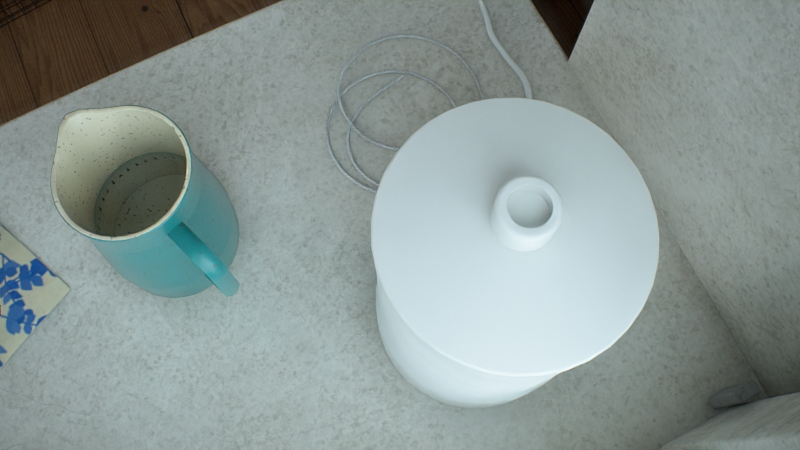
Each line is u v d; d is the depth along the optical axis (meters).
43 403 0.643
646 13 0.572
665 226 0.695
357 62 0.740
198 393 0.647
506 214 0.401
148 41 1.567
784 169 0.499
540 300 0.417
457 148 0.446
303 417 0.643
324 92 0.730
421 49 0.745
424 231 0.430
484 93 0.732
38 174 0.704
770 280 0.571
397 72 0.735
